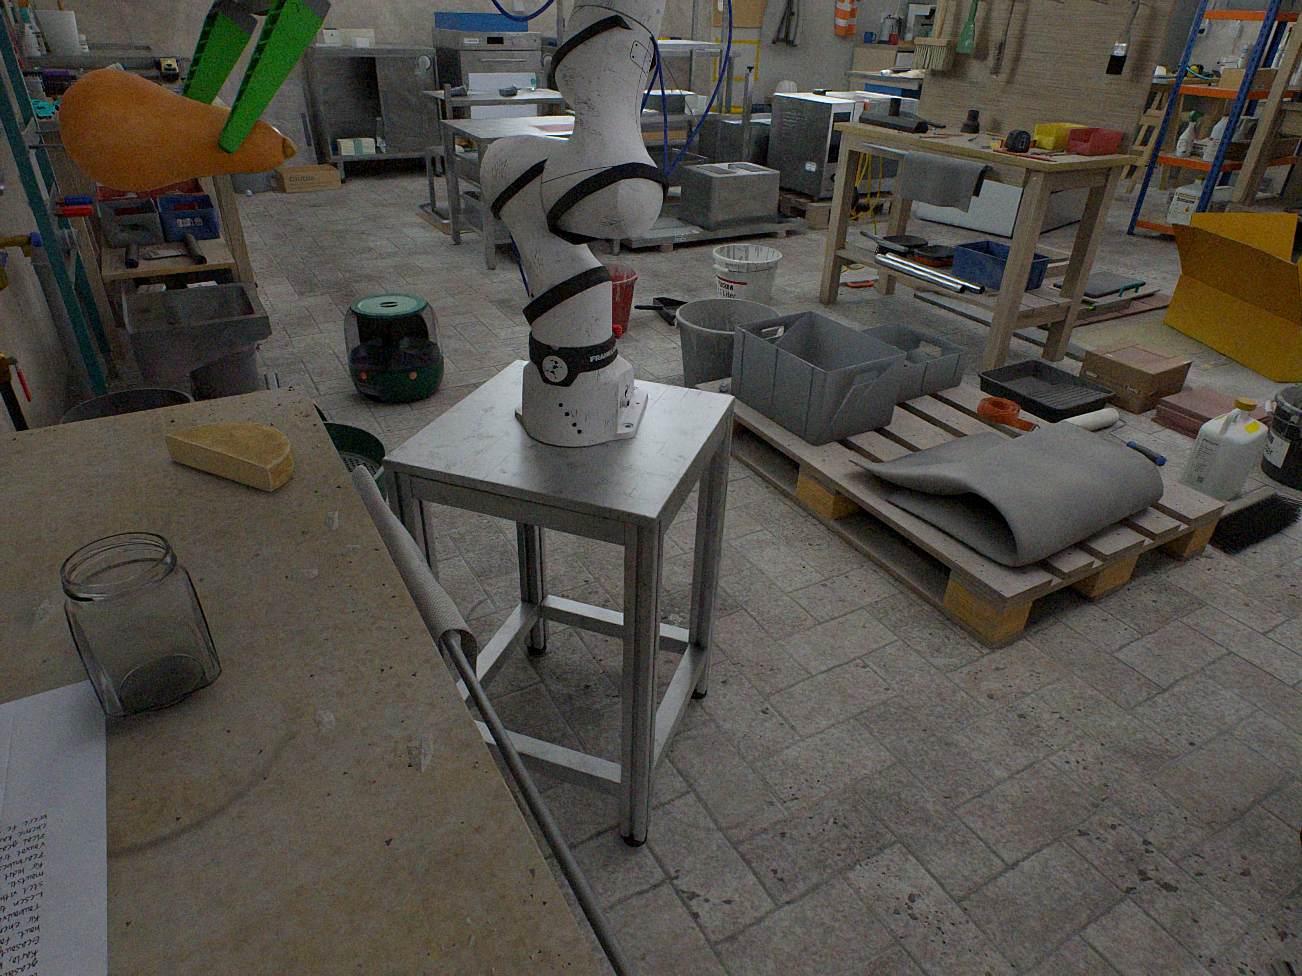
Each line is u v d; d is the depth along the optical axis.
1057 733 1.560
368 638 0.623
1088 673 1.705
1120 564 1.885
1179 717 1.605
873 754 1.503
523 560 1.582
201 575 0.683
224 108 2.836
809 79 7.886
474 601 1.849
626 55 0.971
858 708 1.600
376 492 0.988
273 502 0.784
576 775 1.285
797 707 1.598
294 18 0.483
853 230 5.052
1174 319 3.611
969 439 2.258
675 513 1.091
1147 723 1.589
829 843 1.340
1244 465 2.272
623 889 1.260
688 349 2.725
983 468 1.880
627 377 1.212
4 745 0.524
